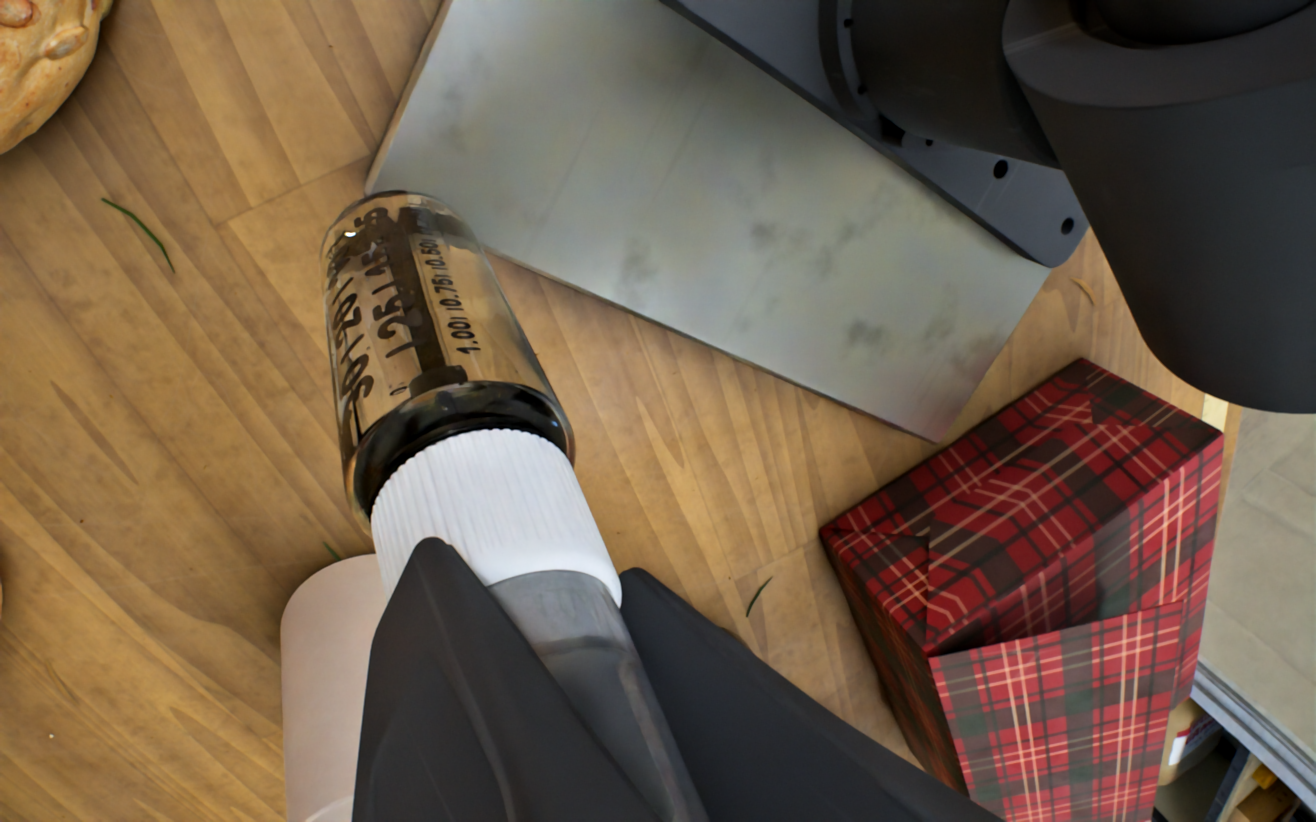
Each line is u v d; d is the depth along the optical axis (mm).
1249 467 1799
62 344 169
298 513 211
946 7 136
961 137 158
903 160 198
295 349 190
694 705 72
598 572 72
